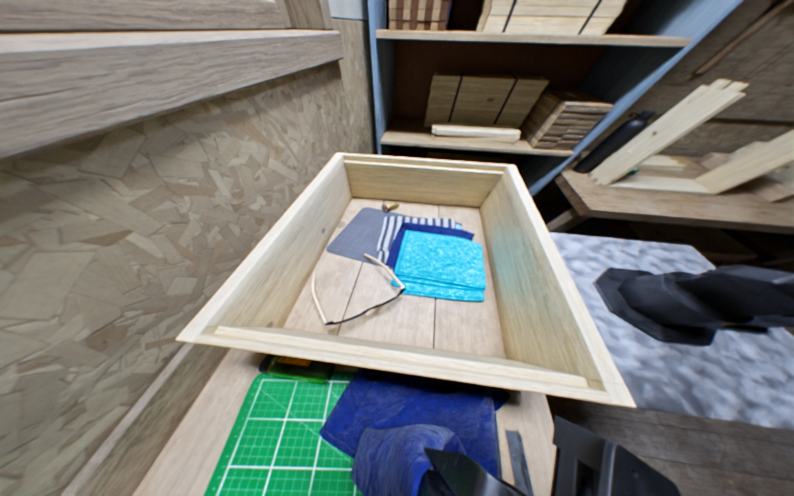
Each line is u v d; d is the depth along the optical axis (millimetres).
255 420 230
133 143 162
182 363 220
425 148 1248
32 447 140
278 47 267
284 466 206
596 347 170
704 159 1014
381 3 560
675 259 464
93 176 145
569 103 677
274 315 277
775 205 789
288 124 338
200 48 181
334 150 533
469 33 534
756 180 844
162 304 203
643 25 628
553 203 1582
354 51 544
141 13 198
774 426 269
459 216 488
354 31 521
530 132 869
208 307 188
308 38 323
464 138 857
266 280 246
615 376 156
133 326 183
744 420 272
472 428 205
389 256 386
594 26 558
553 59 797
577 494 73
